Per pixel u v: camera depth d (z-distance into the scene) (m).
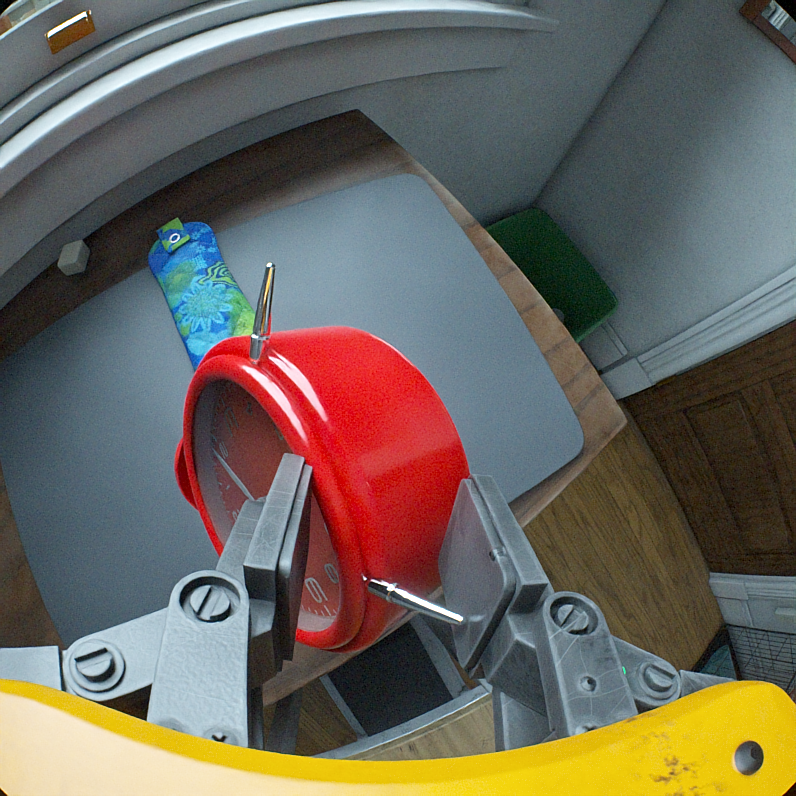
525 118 0.624
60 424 0.243
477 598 0.070
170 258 0.274
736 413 0.828
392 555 0.088
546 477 0.297
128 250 0.293
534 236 1.125
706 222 0.645
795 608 0.721
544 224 1.063
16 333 0.253
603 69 0.536
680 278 0.805
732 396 0.825
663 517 1.184
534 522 1.107
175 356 0.274
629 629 1.060
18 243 0.229
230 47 0.199
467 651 0.069
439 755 0.298
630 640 1.049
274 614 0.054
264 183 0.331
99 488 0.239
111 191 0.292
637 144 0.675
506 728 0.050
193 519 0.248
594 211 0.929
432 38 0.326
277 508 0.067
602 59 0.499
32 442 0.233
